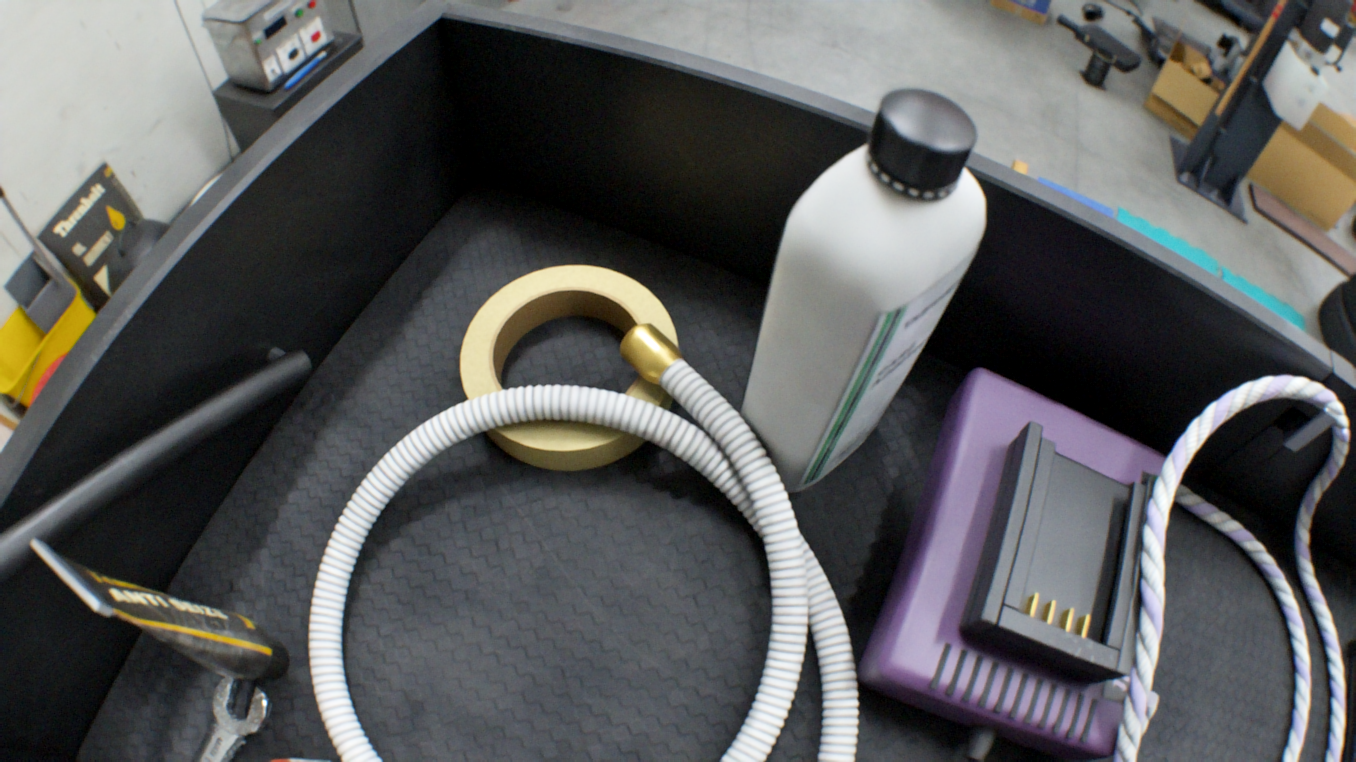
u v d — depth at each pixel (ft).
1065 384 1.096
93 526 0.783
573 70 1.081
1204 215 8.389
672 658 0.952
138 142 6.970
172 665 0.900
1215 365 0.863
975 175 0.880
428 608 0.984
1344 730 0.748
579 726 0.898
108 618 0.844
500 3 10.159
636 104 1.084
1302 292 7.668
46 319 5.523
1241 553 0.985
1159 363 0.934
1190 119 9.209
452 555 1.029
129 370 0.785
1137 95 10.031
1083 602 0.795
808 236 0.664
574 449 1.039
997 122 9.132
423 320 1.259
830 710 0.868
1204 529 1.018
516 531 1.052
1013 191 0.865
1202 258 7.839
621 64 1.026
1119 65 10.362
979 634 0.796
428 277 1.313
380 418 1.152
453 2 9.056
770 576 1.016
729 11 10.472
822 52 9.861
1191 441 0.807
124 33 5.975
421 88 1.155
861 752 0.870
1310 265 8.015
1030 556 0.794
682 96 1.027
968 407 1.007
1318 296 7.649
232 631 0.759
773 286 0.767
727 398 1.175
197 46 7.155
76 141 6.024
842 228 0.637
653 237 1.350
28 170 5.499
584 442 1.046
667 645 0.962
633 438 1.087
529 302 1.186
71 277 6.713
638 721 0.903
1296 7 5.581
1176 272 0.798
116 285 5.917
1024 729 0.758
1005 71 9.942
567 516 1.066
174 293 0.824
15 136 5.132
